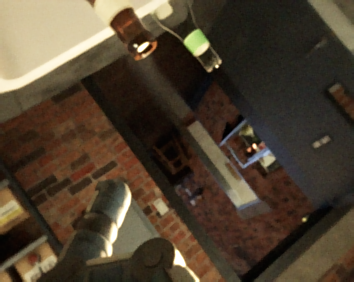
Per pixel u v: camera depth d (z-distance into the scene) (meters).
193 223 3.047
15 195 2.497
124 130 3.152
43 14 0.506
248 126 5.832
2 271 2.284
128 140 3.135
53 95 3.134
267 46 2.938
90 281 0.141
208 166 8.023
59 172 2.975
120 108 4.553
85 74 3.182
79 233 0.174
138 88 4.356
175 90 5.504
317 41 2.586
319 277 3.126
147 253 0.140
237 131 5.926
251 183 6.768
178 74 4.919
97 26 0.519
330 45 2.529
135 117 5.338
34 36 0.500
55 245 2.323
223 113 6.179
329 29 2.510
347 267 3.201
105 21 0.374
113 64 3.368
